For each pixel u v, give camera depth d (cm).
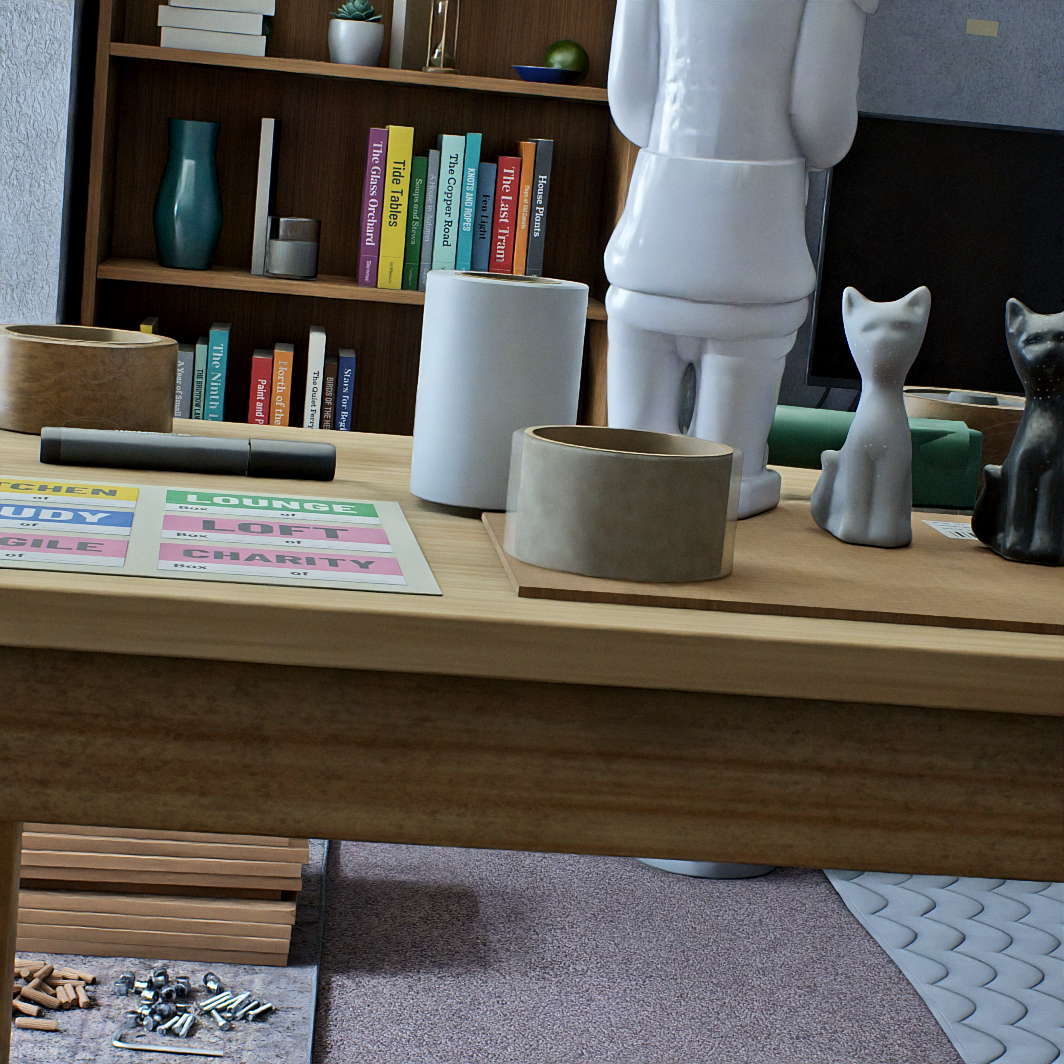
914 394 128.6
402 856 299.2
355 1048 234.9
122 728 84.7
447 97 376.8
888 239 369.5
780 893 298.2
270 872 254.5
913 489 120.0
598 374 370.3
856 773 87.6
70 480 104.7
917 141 367.5
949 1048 249.7
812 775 87.5
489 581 90.1
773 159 107.8
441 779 86.1
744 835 87.6
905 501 105.3
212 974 246.0
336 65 348.2
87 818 85.1
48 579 82.8
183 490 104.8
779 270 107.6
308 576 87.1
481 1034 241.7
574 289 104.4
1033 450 103.3
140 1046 227.4
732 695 86.7
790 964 271.7
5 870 128.9
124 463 110.1
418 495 106.1
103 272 350.2
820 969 270.9
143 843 252.8
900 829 88.1
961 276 371.6
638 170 109.7
